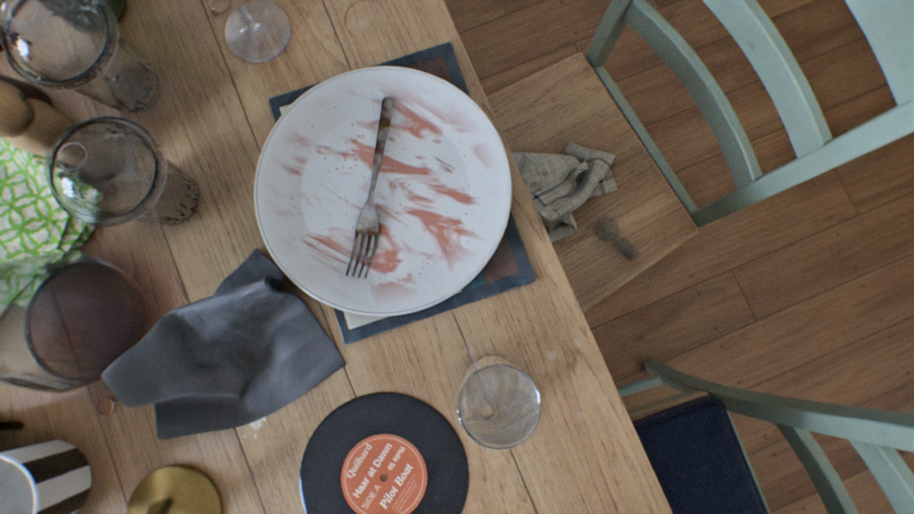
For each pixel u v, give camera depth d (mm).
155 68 584
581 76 900
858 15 518
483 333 550
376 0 594
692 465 789
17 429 535
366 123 565
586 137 887
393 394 540
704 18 1405
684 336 1303
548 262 559
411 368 545
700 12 1407
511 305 553
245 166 571
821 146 594
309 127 556
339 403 541
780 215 1340
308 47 588
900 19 481
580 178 871
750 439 1273
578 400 542
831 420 593
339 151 562
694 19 1404
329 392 542
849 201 1345
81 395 541
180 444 535
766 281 1320
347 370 545
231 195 567
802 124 613
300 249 540
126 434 536
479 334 550
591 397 542
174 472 524
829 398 1285
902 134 507
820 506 1254
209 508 518
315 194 556
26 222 531
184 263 558
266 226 535
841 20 1404
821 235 1334
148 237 561
